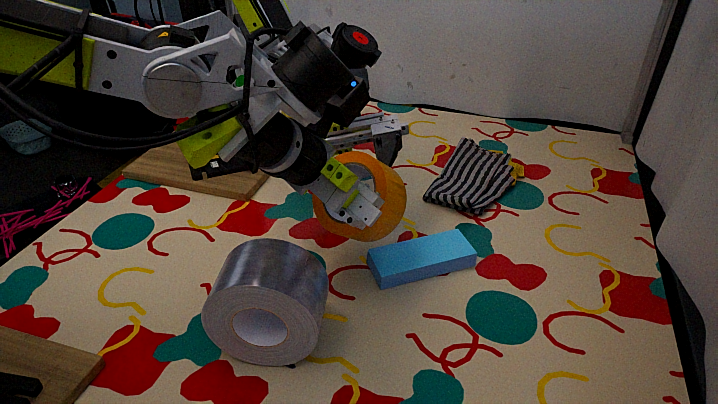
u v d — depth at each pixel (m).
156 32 0.424
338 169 0.519
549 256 0.778
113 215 0.861
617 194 0.914
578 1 1.009
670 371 0.611
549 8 1.024
